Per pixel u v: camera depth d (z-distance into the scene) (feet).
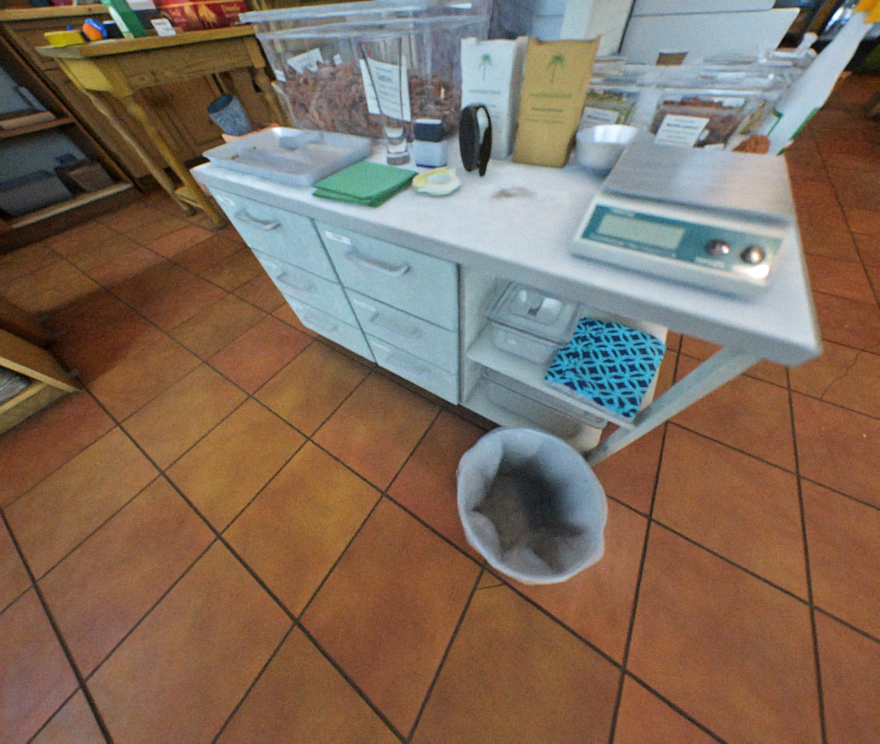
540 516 2.348
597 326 1.952
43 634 2.076
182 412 3.175
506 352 1.972
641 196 1.079
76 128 5.887
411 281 1.620
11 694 1.897
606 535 2.254
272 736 1.726
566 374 1.665
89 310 4.405
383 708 1.770
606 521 2.312
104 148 6.479
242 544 2.356
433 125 1.613
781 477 2.439
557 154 1.648
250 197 1.882
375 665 1.886
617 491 2.443
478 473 2.265
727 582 2.042
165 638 2.026
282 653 1.946
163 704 1.831
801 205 5.127
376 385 3.252
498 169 1.735
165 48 4.240
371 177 1.670
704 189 1.013
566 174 1.635
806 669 1.771
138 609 2.134
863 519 2.225
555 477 2.126
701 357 3.238
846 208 4.984
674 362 3.218
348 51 6.389
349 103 2.089
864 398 2.831
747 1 2.203
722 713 1.684
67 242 5.837
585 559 1.510
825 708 1.675
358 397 3.167
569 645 1.893
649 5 2.448
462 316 1.709
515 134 2.011
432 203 1.504
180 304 4.369
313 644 1.965
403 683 1.829
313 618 2.048
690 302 0.949
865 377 2.971
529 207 1.417
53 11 5.211
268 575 2.217
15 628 2.106
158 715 1.804
